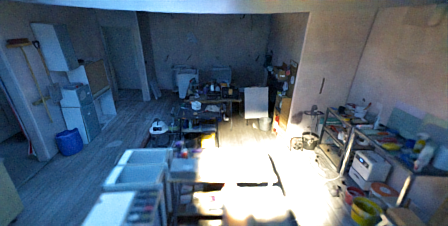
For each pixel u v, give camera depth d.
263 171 2.488
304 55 3.789
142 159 2.819
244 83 7.389
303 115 4.291
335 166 3.797
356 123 3.388
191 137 4.396
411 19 2.880
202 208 2.716
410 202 2.805
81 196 3.262
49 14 4.053
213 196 2.770
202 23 6.551
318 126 4.341
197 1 2.545
